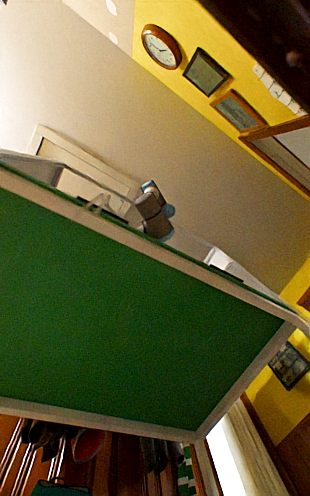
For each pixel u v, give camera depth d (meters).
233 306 0.818
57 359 0.757
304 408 1.828
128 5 1.064
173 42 1.113
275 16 0.402
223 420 1.954
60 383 0.796
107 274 0.679
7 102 1.472
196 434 1.038
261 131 1.419
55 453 0.931
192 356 0.871
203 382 0.937
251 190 2.017
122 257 0.668
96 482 1.057
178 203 1.934
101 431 1.108
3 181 0.510
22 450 1.017
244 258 2.267
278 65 0.465
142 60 1.466
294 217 2.204
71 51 1.441
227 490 2.088
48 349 0.736
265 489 1.531
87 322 0.726
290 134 1.900
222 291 0.784
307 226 2.271
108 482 1.081
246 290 0.784
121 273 0.686
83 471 1.067
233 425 1.927
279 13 0.393
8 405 0.754
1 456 0.964
